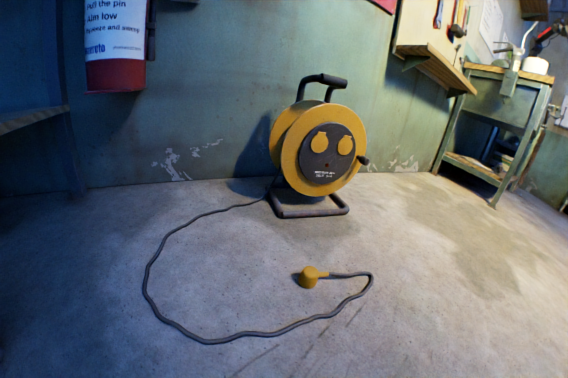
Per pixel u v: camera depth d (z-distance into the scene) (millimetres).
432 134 1149
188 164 683
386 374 221
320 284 381
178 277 355
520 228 705
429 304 334
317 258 446
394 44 675
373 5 581
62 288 267
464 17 692
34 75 346
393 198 795
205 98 593
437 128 1143
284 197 682
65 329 211
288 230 527
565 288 310
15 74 316
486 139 1737
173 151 640
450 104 1079
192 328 273
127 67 355
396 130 983
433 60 635
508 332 241
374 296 357
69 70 390
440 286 377
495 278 389
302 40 591
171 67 507
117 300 284
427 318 304
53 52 309
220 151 703
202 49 511
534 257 475
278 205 590
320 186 598
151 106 542
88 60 314
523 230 688
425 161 1273
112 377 181
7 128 206
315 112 477
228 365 232
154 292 316
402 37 656
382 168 1094
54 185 516
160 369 209
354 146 542
